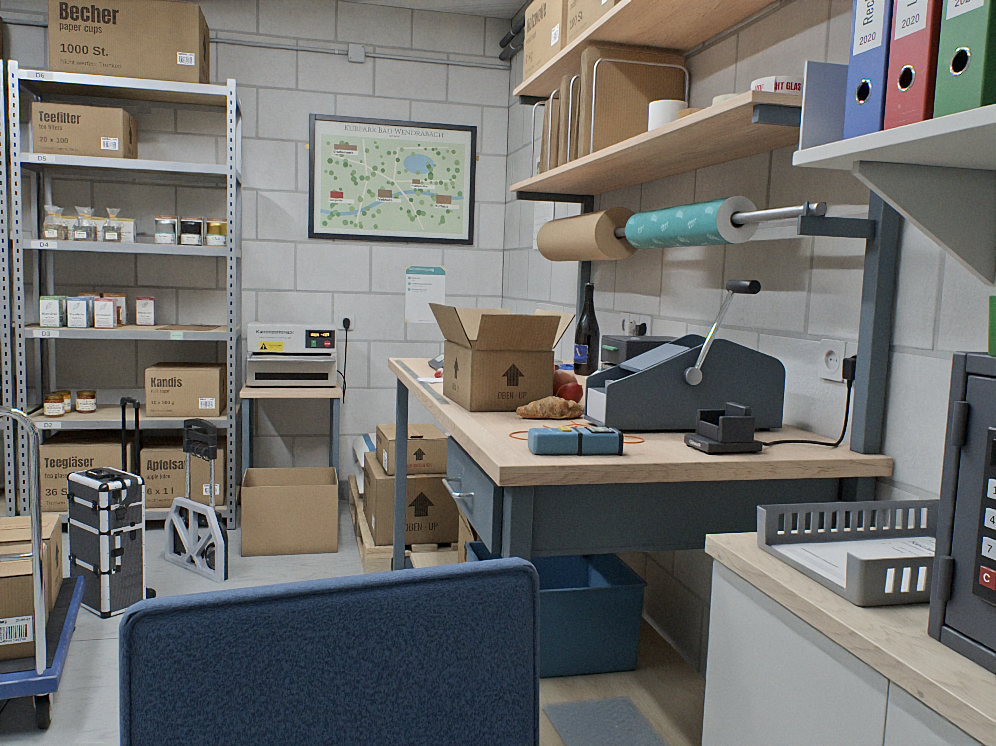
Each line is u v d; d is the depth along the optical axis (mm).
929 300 1457
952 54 1008
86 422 3658
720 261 2181
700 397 1711
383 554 3242
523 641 912
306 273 4252
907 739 930
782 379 1750
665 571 2491
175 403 3790
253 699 791
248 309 4207
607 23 2122
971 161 1215
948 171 1275
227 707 782
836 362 1703
